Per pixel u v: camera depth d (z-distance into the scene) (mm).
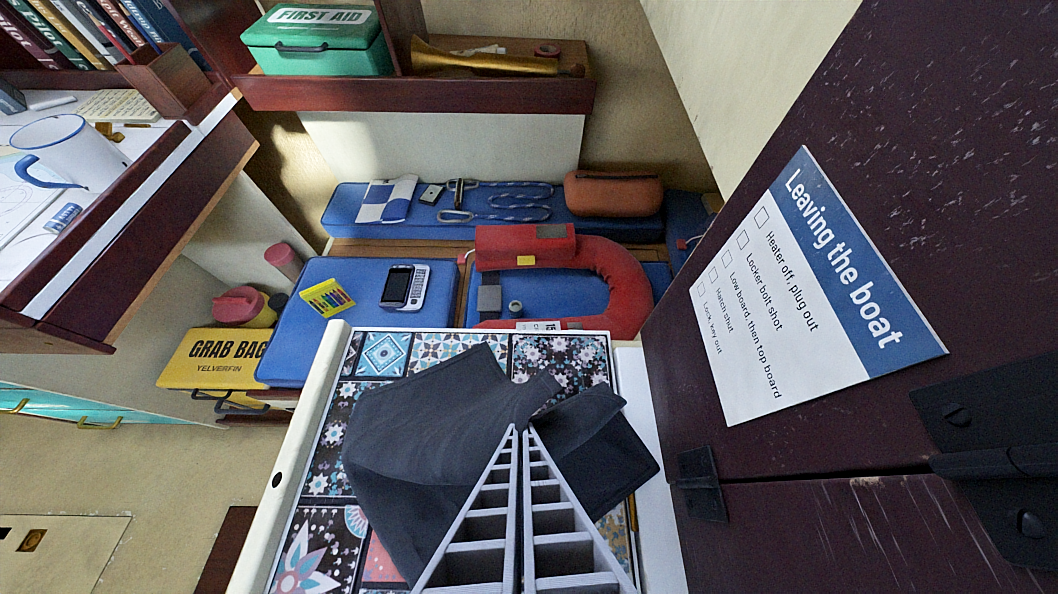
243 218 798
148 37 547
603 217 906
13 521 942
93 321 460
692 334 224
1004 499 73
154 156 531
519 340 330
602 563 71
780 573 141
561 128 840
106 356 762
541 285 784
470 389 297
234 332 906
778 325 144
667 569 237
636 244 950
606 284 789
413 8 716
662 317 276
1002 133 77
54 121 477
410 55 703
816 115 128
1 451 1037
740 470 171
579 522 84
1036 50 72
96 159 478
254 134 1060
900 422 97
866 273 106
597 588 64
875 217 105
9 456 1029
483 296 752
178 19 569
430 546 238
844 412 114
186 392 883
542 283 787
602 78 895
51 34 601
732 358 176
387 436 242
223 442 1054
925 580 90
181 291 923
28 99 644
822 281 122
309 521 251
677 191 959
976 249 81
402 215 874
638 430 286
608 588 64
